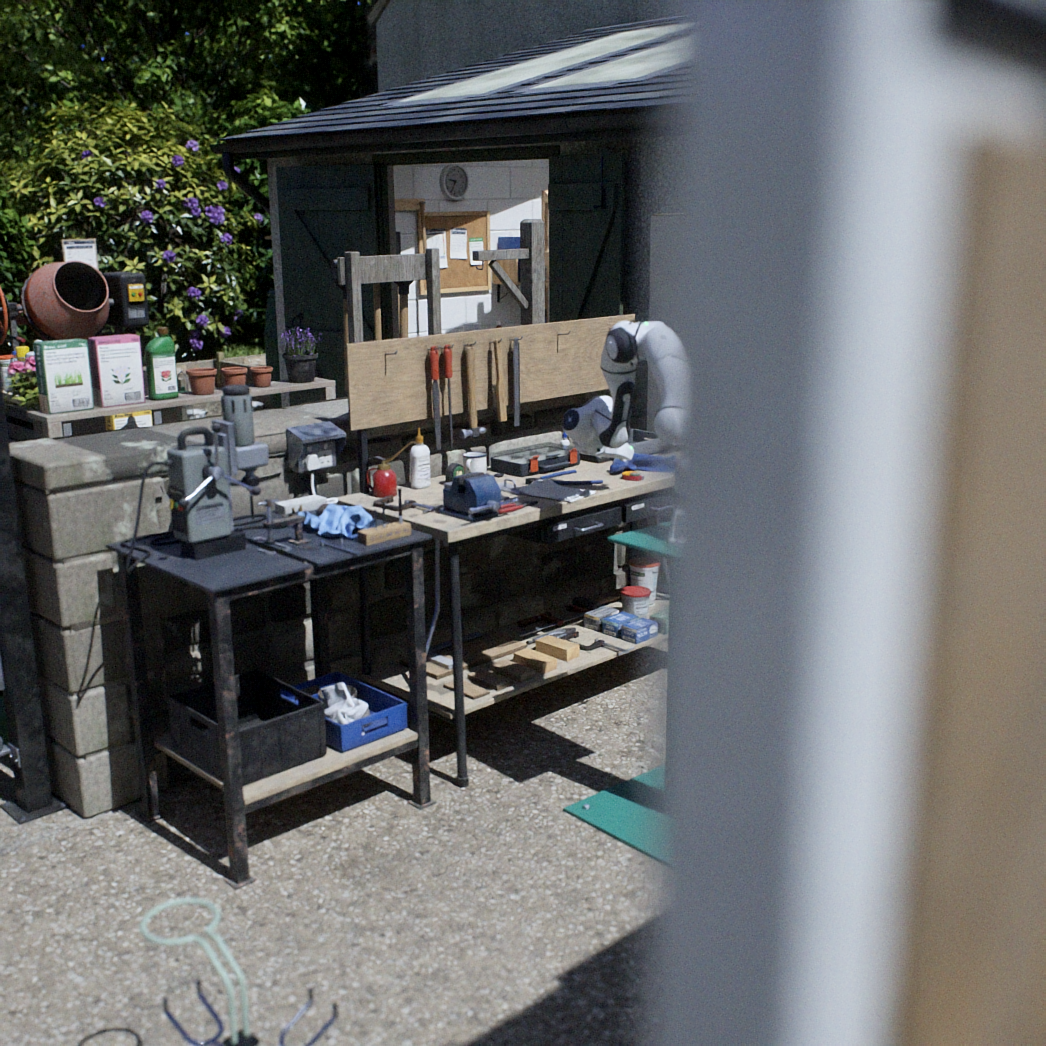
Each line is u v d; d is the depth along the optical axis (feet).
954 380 0.980
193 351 36.079
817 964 1.067
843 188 0.900
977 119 0.928
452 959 9.830
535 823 11.957
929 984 1.150
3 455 11.366
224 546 11.064
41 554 11.740
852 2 0.867
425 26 35.863
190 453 10.631
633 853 11.394
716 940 1.136
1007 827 1.211
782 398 0.970
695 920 1.151
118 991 9.469
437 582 13.065
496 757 13.377
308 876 11.056
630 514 13.676
